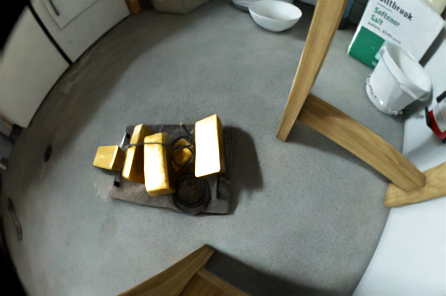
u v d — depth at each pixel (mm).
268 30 855
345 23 850
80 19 696
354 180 541
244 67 735
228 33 847
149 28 944
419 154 443
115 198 519
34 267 339
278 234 491
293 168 565
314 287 417
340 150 584
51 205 505
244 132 616
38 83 655
